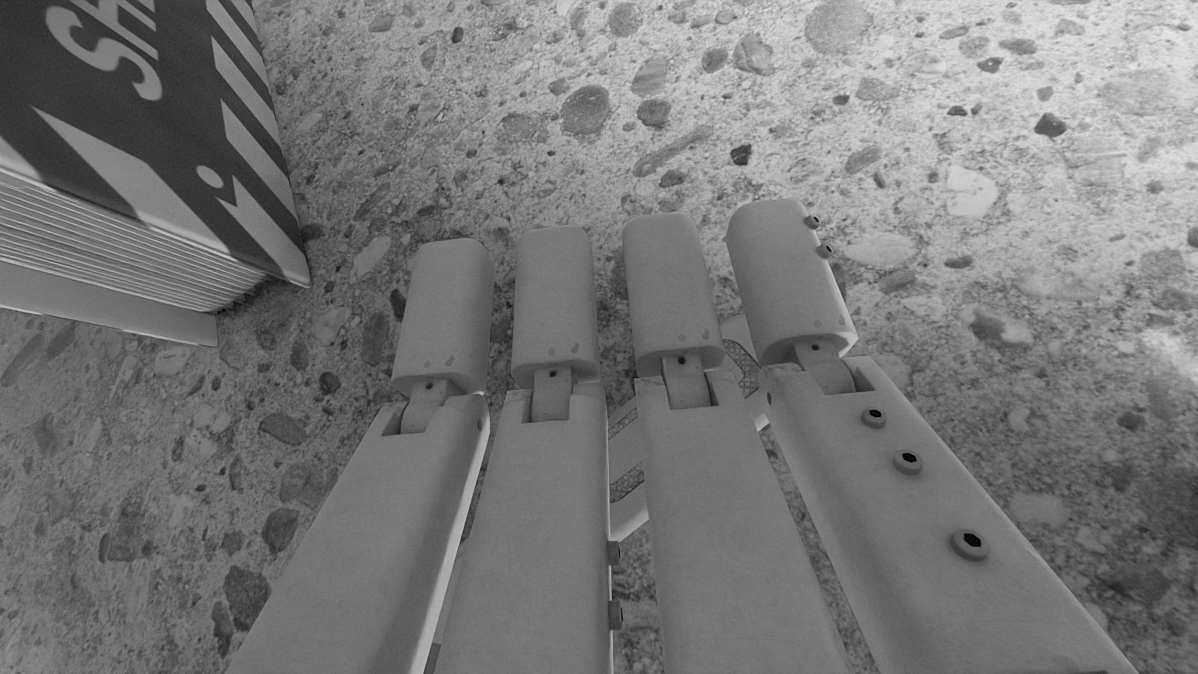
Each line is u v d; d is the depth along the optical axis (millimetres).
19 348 219
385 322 160
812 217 72
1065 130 116
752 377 107
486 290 80
